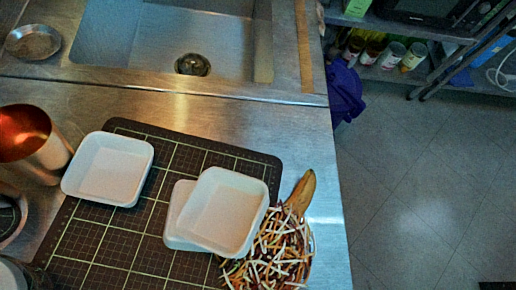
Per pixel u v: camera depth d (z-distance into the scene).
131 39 0.895
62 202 0.413
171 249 0.409
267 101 0.559
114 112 0.487
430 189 1.543
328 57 1.205
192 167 0.467
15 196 0.355
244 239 0.328
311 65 0.616
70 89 0.490
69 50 0.534
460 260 1.398
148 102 0.507
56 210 0.407
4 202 0.334
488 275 1.391
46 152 0.340
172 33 0.957
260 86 0.578
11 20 0.525
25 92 0.474
